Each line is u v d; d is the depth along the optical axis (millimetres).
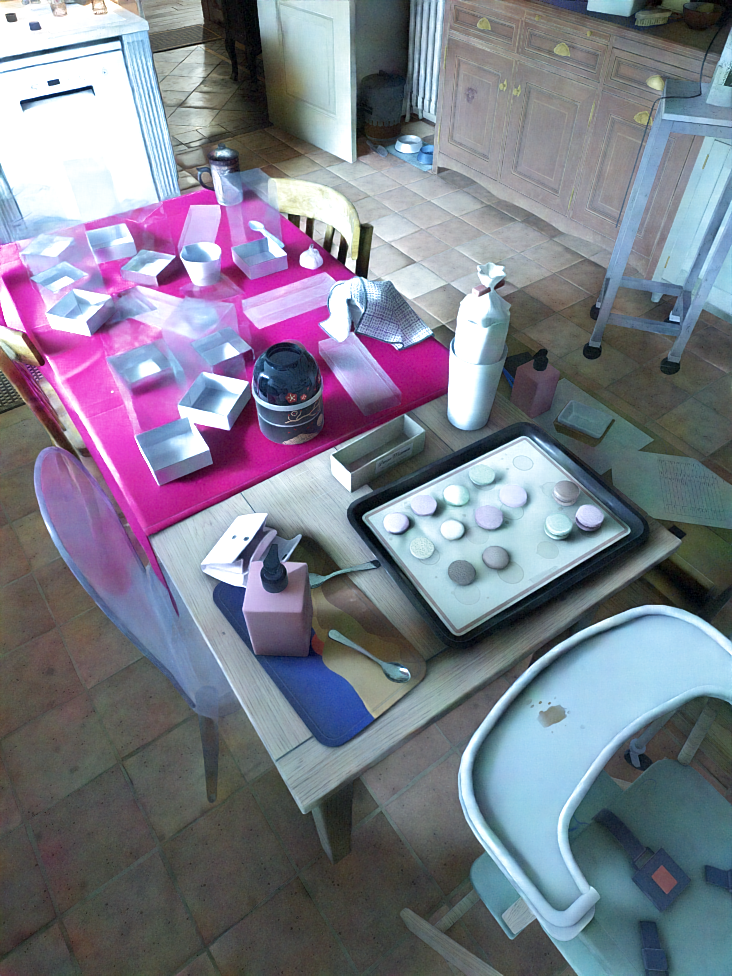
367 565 1020
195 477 1148
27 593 1862
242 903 1360
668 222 2661
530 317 2749
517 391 1645
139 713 1629
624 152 2685
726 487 1508
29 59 2418
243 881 1386
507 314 1060
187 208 1816
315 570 1015
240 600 980
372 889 1377
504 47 2927
